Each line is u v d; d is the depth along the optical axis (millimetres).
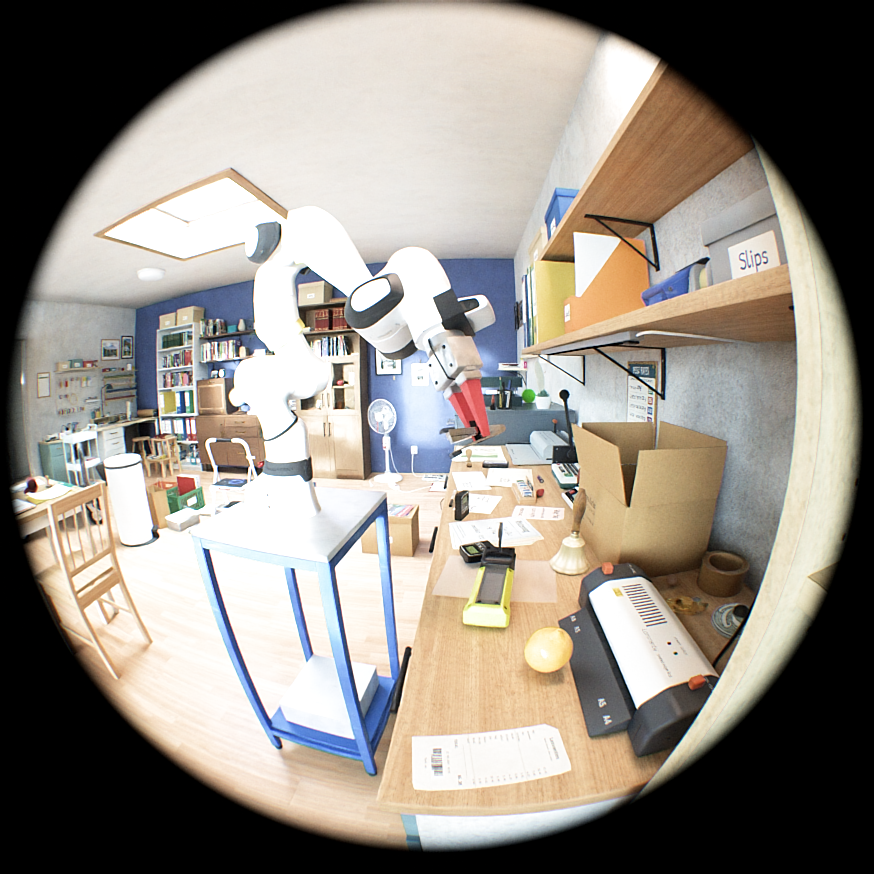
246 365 773
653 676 286
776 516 448
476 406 534
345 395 4590
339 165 1934
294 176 1987
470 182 2269
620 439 866
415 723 331
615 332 628
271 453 856
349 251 701
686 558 588
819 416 100
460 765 265
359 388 4229
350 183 2210
